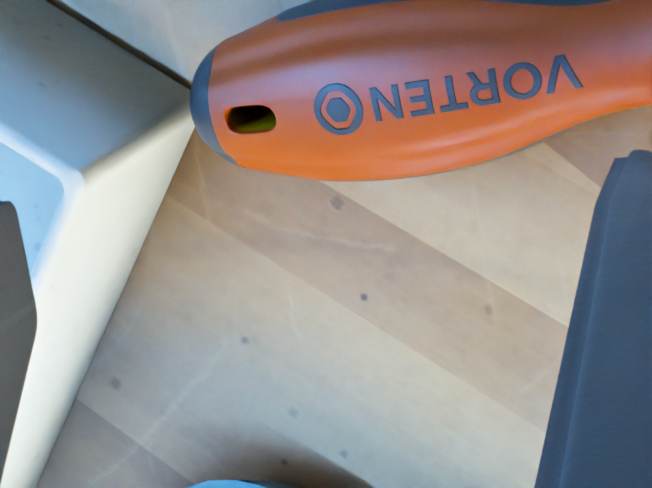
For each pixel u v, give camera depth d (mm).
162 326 261
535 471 245
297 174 218
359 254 241
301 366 254
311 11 209
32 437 261
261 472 266
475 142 202
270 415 260
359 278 243
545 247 229
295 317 251
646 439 61
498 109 198
